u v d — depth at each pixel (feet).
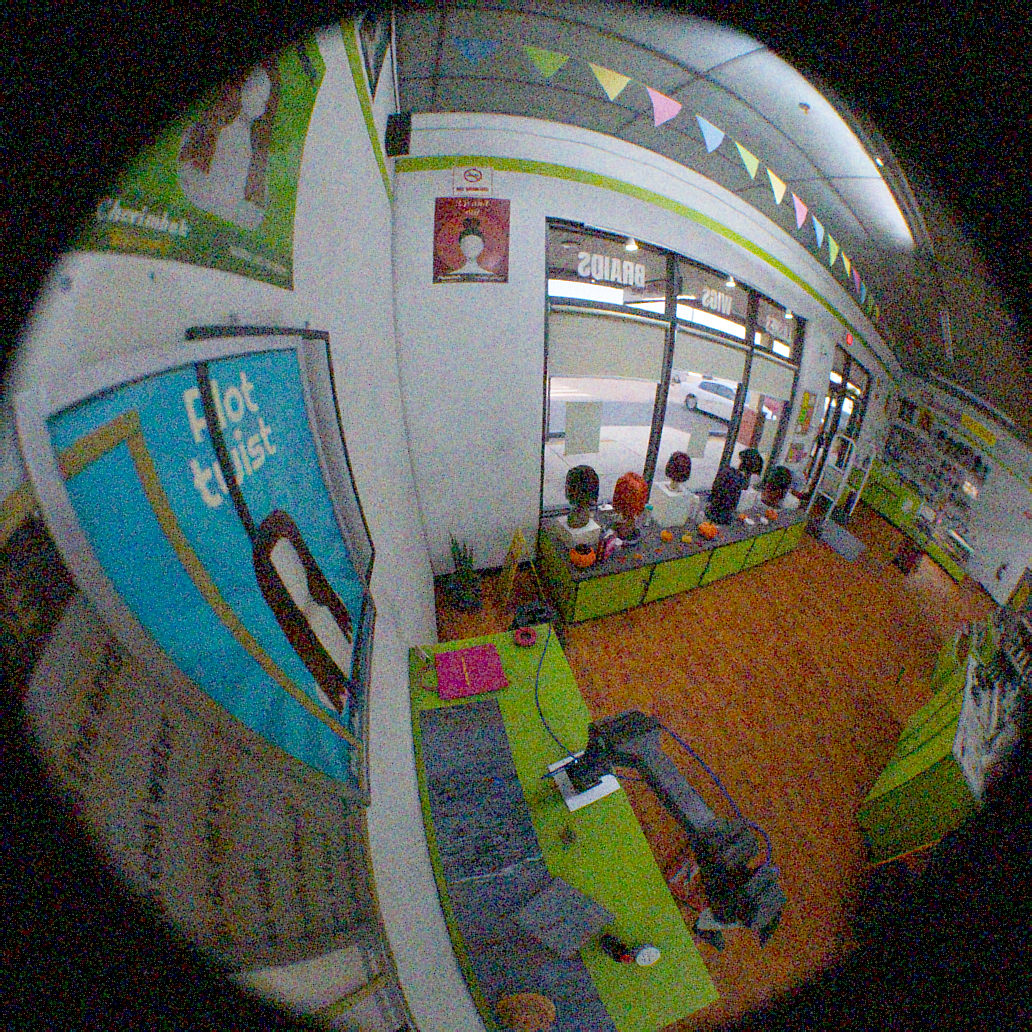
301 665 1.023
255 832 0.347
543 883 1.338
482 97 1.680
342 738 1.151
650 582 7.253
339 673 1.357
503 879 1.370
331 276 1.528
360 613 1.960
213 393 0.599
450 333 5.151
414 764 2.215
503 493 7.456
